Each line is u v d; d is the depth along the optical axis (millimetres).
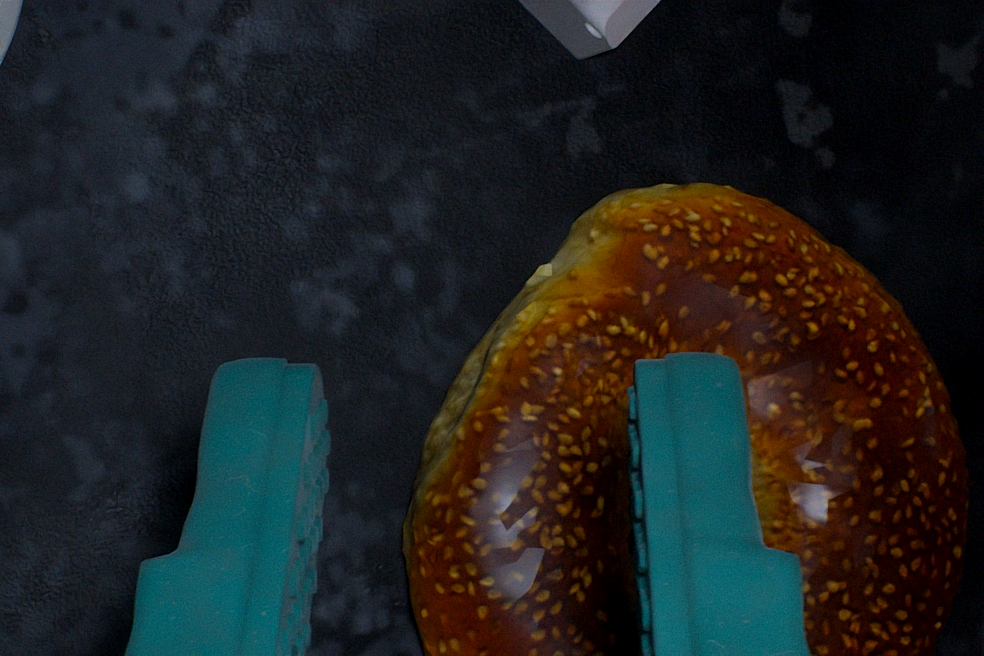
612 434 369
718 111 398
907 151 407
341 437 381
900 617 374
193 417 375
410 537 371
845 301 379
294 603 221
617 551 367
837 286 380
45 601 369
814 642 370
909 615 375
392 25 383
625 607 366
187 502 375
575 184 391
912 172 407
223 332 376
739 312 374
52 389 369
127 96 372
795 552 373
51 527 369
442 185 386
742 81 399
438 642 366
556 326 369
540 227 390
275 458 231
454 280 386
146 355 373
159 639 208
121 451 372
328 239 381
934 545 379
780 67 401
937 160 408
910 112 407
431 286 385
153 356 373
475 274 387
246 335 377
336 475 381
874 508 375
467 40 387
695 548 216
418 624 371
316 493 239
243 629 210
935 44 408
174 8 374
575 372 367
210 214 376
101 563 371
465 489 362
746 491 226
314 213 380
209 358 376
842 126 404
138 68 373
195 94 375
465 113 387
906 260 407
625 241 374
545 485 362
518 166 389
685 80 396
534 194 390
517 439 363
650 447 231
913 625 376
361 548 382
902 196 407
